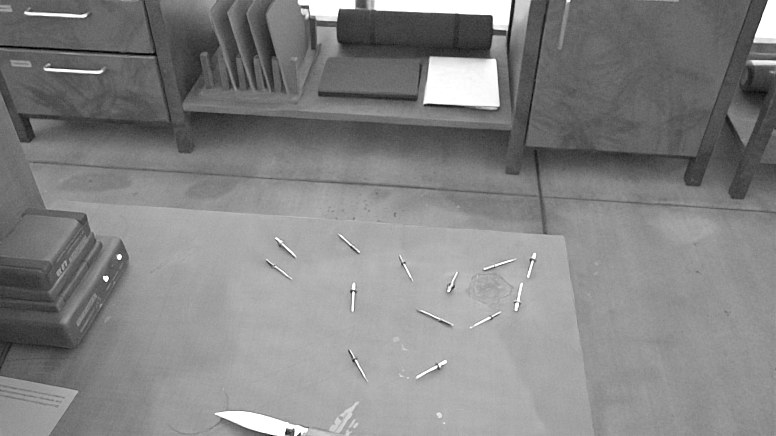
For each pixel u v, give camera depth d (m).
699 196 2.423
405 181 2.473
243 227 0.943
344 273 0.876
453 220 2.307
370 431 0.700
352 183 2.474
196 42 2.607
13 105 2.529
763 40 3.175
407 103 2.484
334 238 0.928
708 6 2.046
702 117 2.277
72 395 0.728
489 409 0.722
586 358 1.863
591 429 0.704
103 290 0.818
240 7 2.420
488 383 0.747
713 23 2.077
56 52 2.361
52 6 2.251
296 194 2.407
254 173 2.500
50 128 2.717
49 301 0.749
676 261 2.163
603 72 2.211
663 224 2.303
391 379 0.750
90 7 2.240
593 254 2.184
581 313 1.989
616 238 2.245
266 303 0.835
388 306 0.833
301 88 2.523
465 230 0.944
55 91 2.459
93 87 2.433
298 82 2.472
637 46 2.145
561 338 0.797
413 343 0.789
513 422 0.710
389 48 2.824
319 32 2.934
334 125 2.757
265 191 2.418
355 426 0.704
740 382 1.807
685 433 1.687
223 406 0.721
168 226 0.943
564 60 2.198
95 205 0.977
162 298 0.839
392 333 0.800
